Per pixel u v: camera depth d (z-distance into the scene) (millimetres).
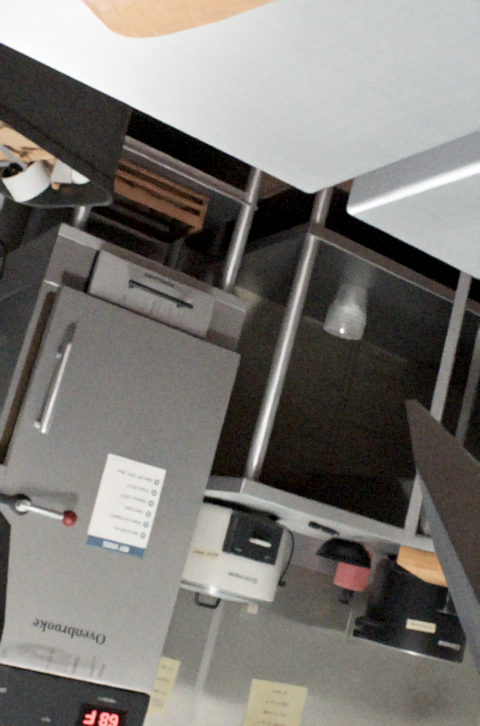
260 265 2855
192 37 372
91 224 2938
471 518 103
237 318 2480
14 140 1676
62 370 2134
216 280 3141
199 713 3011
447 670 3511
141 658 2246
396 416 3466
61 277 2255
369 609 3033
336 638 3281
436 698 3478
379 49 347
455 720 3516
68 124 1682
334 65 365
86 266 2288
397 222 495
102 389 2242
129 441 2267
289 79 384
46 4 375
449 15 316
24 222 2835
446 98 367
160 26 341
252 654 3118
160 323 2327
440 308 2806
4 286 2561
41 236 2390
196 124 445
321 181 471
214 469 3095
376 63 356
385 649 3379
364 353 3414
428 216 478
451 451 116
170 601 2292
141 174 2506
